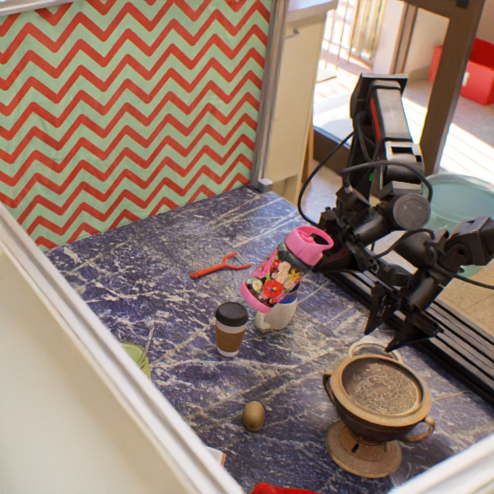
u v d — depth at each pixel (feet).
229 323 5.114
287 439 4.743
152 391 2.261
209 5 5.910
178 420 2.172
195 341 5.449
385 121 4.817
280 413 4.909
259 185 6.991
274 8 6.179
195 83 6.221
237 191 7.006
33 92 5.553
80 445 2.661
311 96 10.242
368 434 4.317
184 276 6.036
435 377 5.134
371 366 4.540
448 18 9.366
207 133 6.550
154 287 5.935
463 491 1.969
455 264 4.614
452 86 9.588
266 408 4.944
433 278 4.773
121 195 6.434
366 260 4.506
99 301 5.814
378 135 4.855
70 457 2.801
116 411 2.275
